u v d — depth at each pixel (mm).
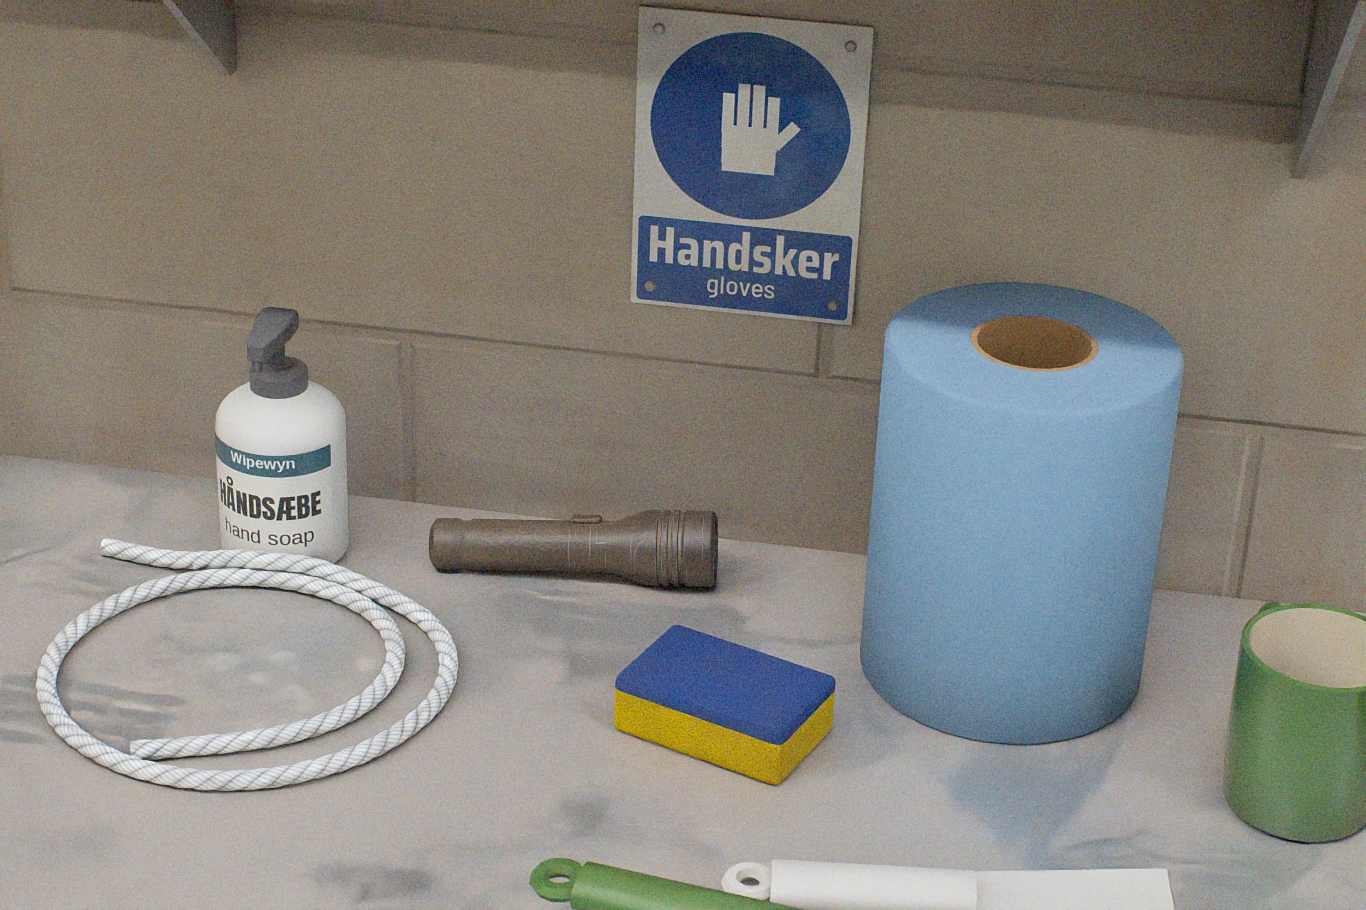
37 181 1600
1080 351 1419
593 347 1589
